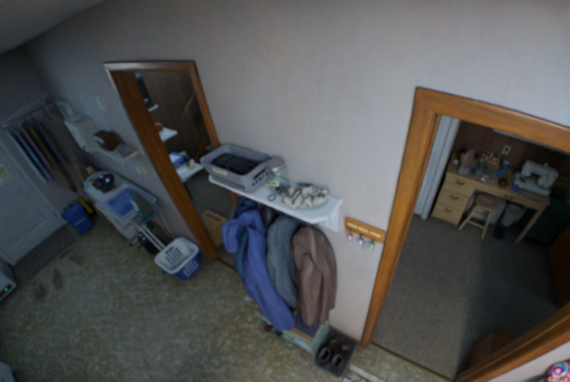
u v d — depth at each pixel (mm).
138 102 1489
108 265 2658
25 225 2612
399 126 717
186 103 3303
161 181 1931
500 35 455
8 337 1879
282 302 1541
